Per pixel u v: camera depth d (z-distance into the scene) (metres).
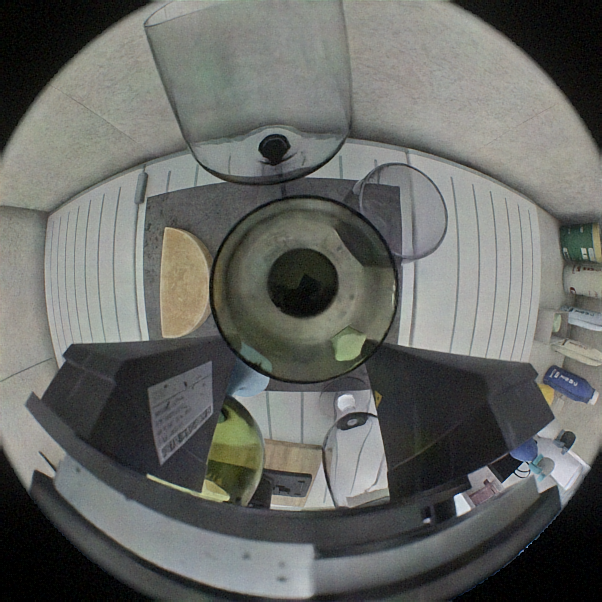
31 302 0.207
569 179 0.097
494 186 0.225
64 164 0.130
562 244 0.234
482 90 0.077
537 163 0.129
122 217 0.233
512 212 0.230
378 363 0.098
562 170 0.096
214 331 0.254
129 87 0.080
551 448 0.565
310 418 0.273
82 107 0.063
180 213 0.234
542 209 0.237
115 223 0.233
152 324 0.253
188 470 0.051
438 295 0.250
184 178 0.228
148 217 0.233
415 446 0.052
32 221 0.178
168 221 0.235
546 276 0.258
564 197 0.149
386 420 0.078
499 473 0.718
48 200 0.186
